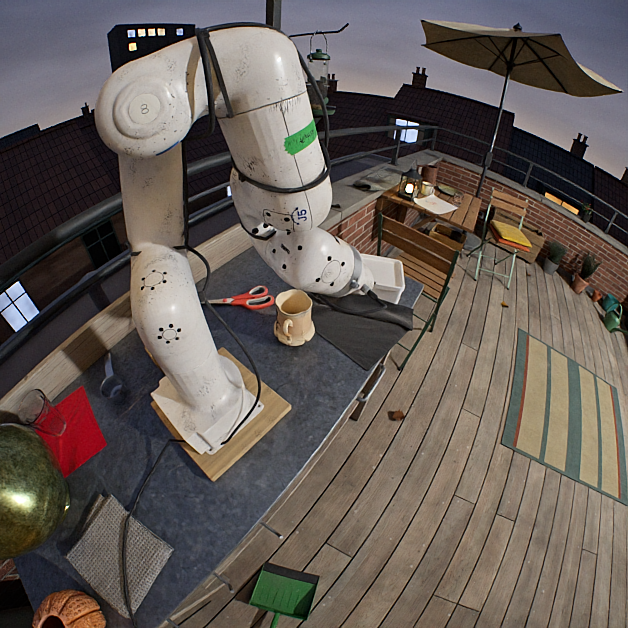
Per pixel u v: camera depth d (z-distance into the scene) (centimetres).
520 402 137.1
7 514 13.9
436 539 87.6
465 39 146.6
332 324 61.1
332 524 96.0
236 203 27.4
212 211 85.8
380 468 115.5
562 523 78.3
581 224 206.4
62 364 41.2
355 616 63.8
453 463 114.8
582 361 158.8
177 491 34.1
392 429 130.2
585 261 224.7
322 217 25.1
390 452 121.3
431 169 163.9
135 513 29.7
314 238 28.7
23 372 126.9
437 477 110.3
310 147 19.9
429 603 65.0
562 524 77.9
